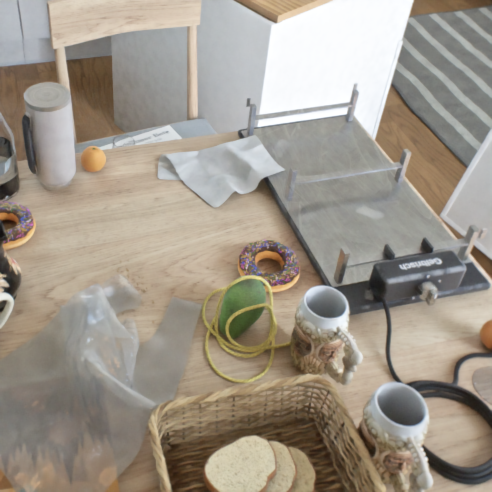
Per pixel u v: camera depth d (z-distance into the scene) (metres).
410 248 1.161
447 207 2.277
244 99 2.060
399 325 1.125
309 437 0.966
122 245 1.234
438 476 0.943
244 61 1.993
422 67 3.175
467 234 1.174
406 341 1.102
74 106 2.867
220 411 0.944
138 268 1.194
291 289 1.171
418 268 1.114
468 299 1.173
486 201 2.165
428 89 3.039
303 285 1.179
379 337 1.105
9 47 3.034
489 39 3.378
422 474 0.828
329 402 0.952
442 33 3.420
